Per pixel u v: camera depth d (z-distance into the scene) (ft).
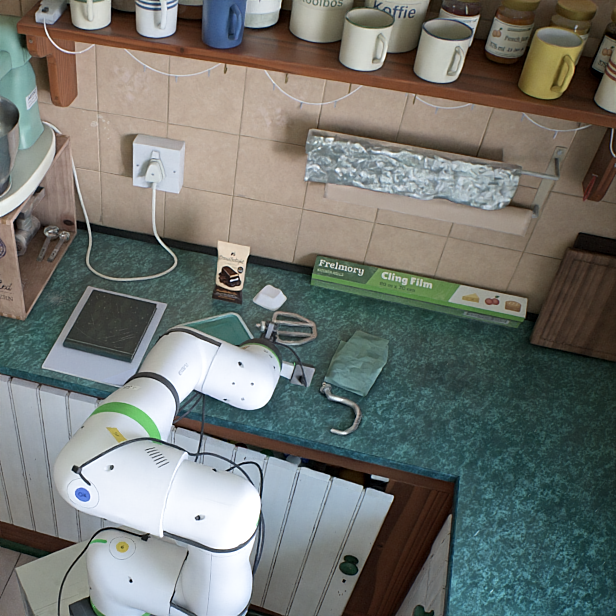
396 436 5.603
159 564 4.682
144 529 3.604
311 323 6.308
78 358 6.073
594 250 5.699
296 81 5.571
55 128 6.395
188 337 4.742
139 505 3.512
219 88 5.790
